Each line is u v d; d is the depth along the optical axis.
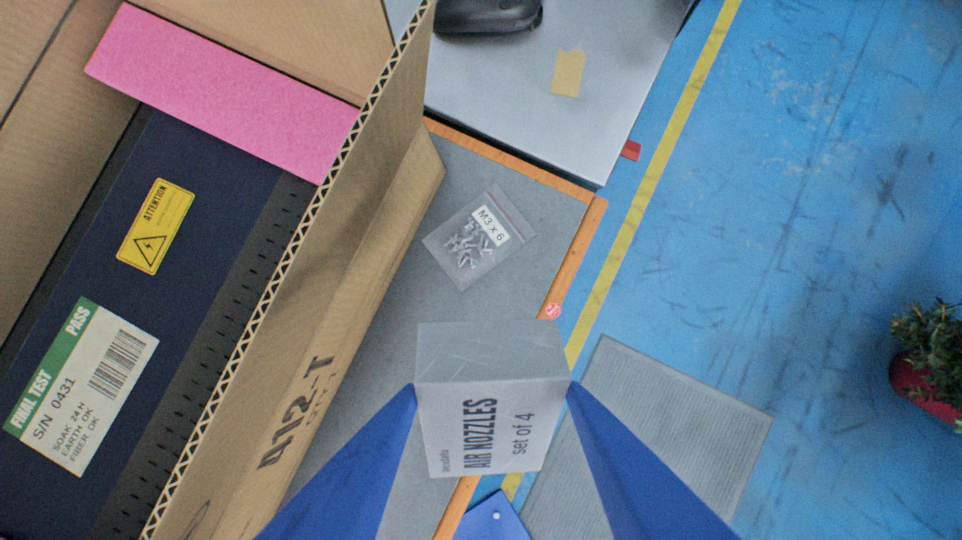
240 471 0.258
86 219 0.350
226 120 0.328
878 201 1.229
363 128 0.143
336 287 0.275
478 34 0.426
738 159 1.258
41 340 0.341
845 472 1.161
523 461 0.201
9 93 0.306
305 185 0.345
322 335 0.298
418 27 0.145
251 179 0.347
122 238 0.347
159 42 0.337
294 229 0.342
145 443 0.330
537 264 0.401
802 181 1.244
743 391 1.192
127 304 0.341
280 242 0.341
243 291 0.338
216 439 0.151
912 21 1.277
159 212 0.347
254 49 0.312
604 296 1.234
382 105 0.152
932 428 1.163
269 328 0.149
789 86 1.273
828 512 1.152
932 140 1.240
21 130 0.321
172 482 0.132
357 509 0.089
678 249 1.239
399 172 0.297
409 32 0.144
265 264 0.340
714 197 1.250
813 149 1.252
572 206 0.405
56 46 0.318
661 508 0.087
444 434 0.172
